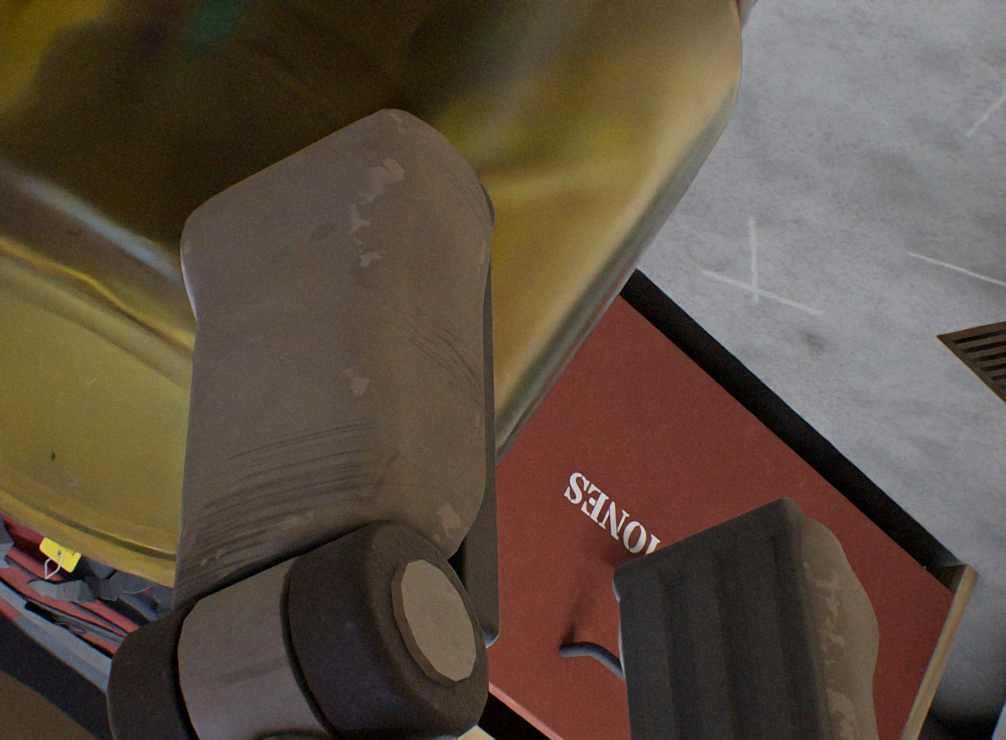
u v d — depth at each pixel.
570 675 2.161
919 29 1.874
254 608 0.134
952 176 2.000
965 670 2.669
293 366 0.147
